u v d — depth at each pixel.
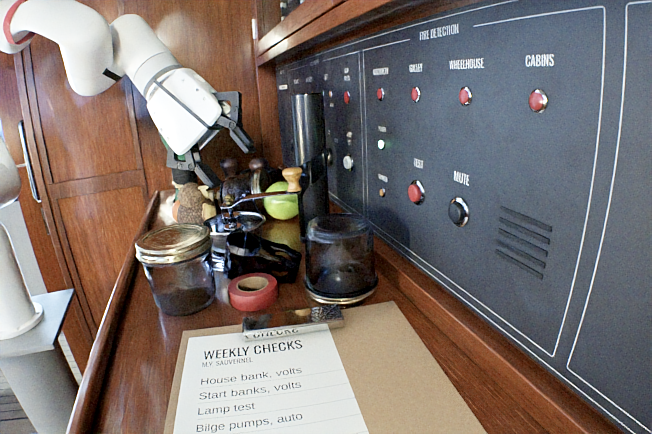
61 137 0.858
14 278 0.567
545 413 0.220
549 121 0.210
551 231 0.223
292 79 0.789
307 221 0.558
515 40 0.222
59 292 0.716
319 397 0.273
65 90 0.827
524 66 0.220
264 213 0.711
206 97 0.495
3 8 0.404
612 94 0.164
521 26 0.214
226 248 0.439
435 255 0.367
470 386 0.275
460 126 0.298
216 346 0.336
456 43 0.280
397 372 0.295
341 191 0.605
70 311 1.062
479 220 0.295
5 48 0.432
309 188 0.539
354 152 0.528
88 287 0.996
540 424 0.225
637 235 0.163
